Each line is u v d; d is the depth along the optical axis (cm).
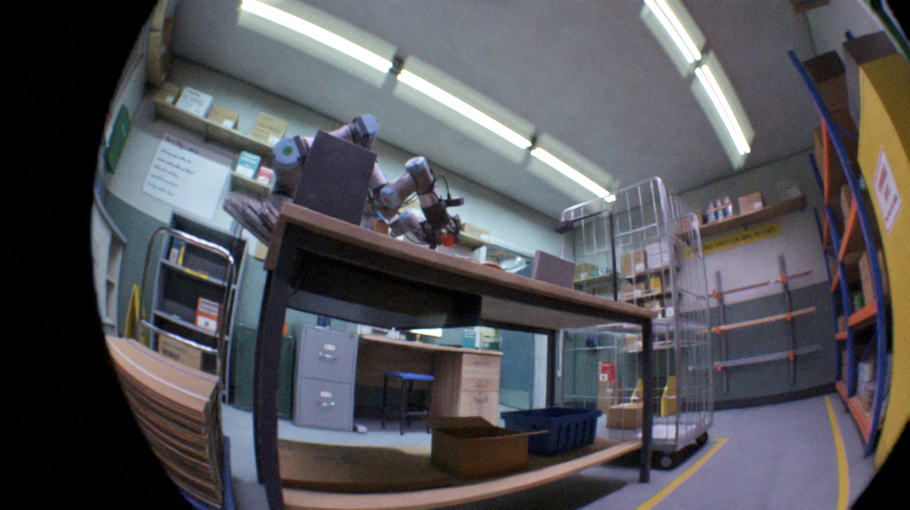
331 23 200.4
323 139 67.3
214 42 179.8
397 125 321.7
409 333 312.8
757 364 292.1
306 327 197.1
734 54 214.1
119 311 103.2
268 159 247.8
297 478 53.5
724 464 128.0
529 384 424.4
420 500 65.5
